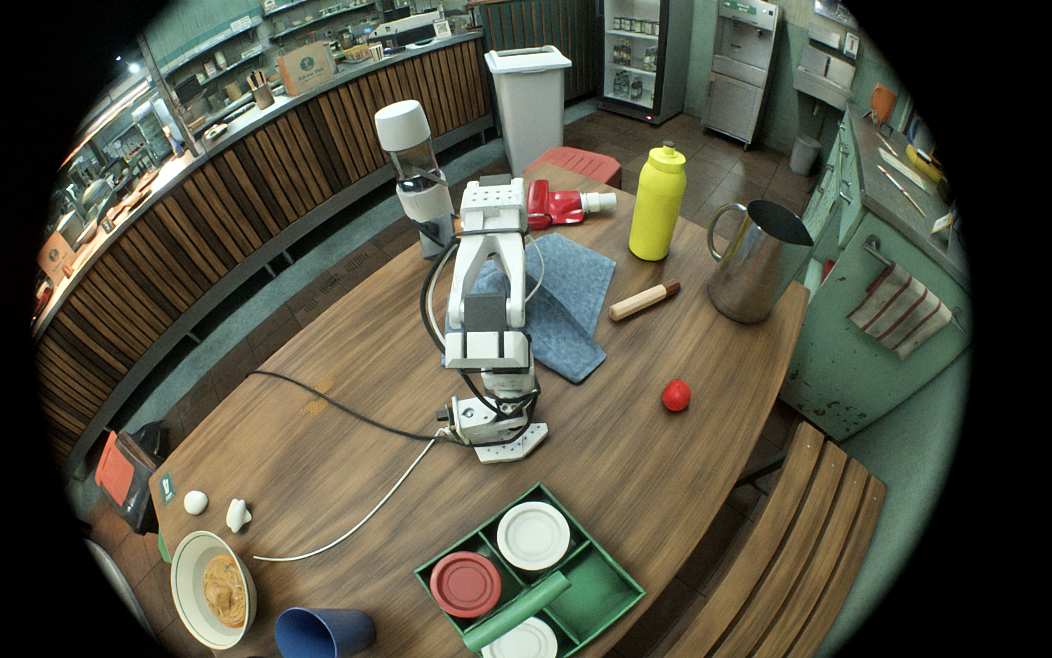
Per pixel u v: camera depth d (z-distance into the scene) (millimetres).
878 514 446
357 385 503
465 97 2060
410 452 434
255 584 323
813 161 1883
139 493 661
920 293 403
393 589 330
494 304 237
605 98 2611
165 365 1582
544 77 1580
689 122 2585
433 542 363
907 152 618
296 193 1644
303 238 2072
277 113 1295
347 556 355
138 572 810
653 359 474
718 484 359
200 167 1166
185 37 1658
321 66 1312
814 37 1255
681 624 731
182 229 1244
